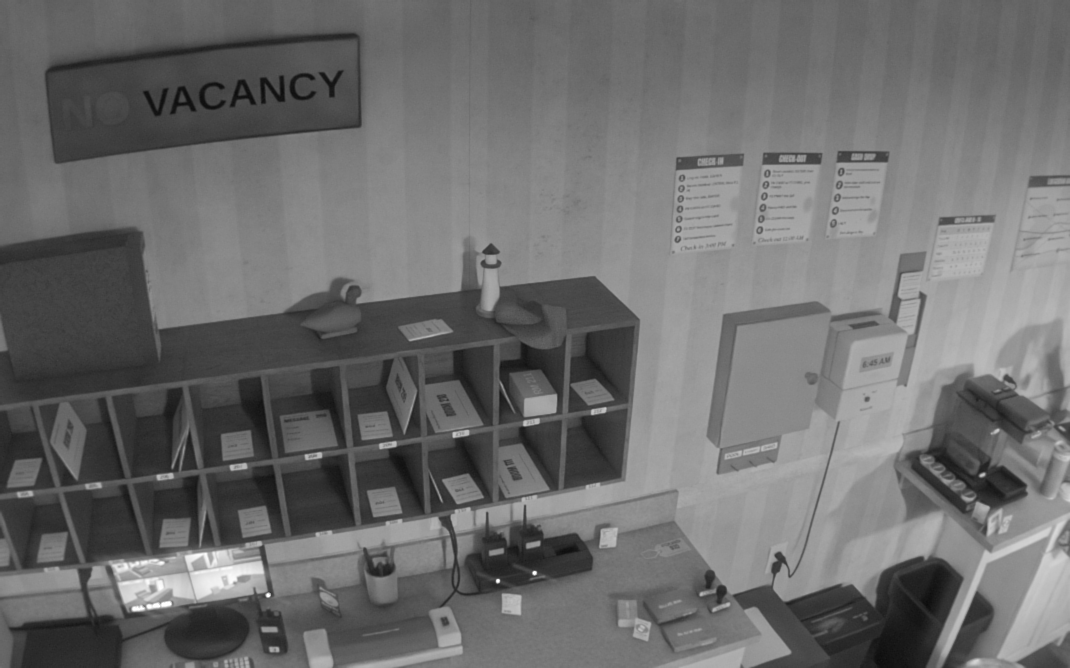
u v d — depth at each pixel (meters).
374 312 1.775
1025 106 2.216
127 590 1.758
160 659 1.814
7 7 1.310
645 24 1.753
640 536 2.312
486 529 2.074
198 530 1.712
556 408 1.831
